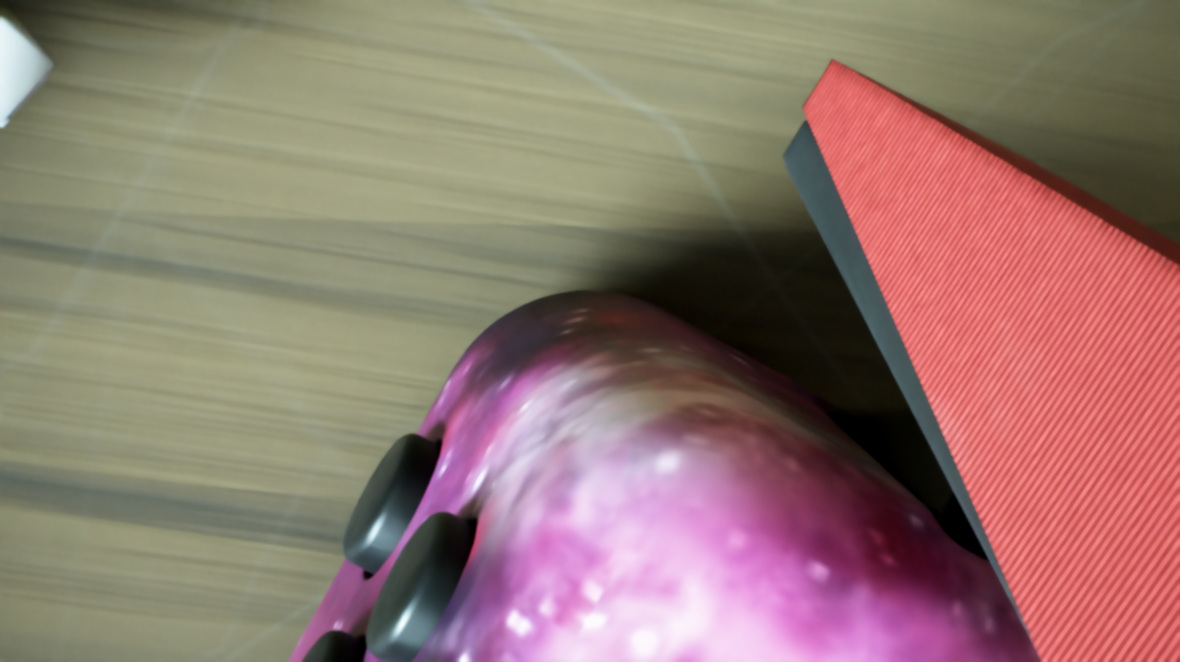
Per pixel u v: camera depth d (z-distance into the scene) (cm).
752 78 12.0
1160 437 7.1
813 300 12.2
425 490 10.8
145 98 11.7
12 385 11.8
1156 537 6.9
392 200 11.9
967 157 8.9
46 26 11.6
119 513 12.0
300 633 12.2
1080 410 7.5
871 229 9.3
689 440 9.2
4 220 11.7
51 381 11.8
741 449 9.2
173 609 12.1
